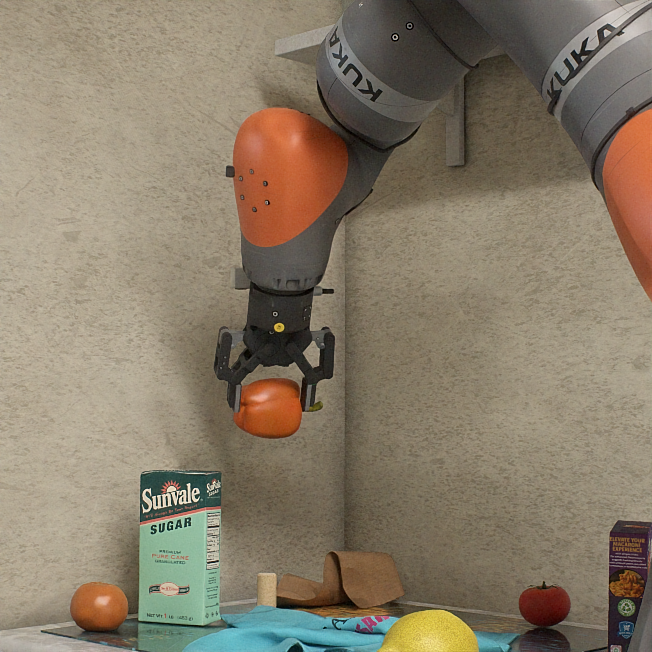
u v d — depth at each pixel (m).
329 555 1.711
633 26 1.151
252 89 1.914
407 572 1.919
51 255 1.660
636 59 1.136
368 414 1.986
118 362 1.726
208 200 1.846
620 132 1.117
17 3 1.641
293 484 1.937
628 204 1.085
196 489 1.570
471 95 1.882
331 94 1.399
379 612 1.676
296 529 1.938
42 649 1.436
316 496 1.969
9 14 1.633
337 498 2.000
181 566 1.567
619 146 1.113
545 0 1.176
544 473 1.765
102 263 1.715
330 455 1.994
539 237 1.790
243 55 1.904
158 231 1.782
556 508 1.750
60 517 1.653
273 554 1.903
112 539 1.707
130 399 1.737
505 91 1.841
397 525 1.936
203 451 1.820
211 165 1.853
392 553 1.940
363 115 1.392
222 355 1.601
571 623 1.609
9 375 1.611
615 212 1.109
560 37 1.174
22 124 1.639
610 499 1.694
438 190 1.915
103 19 1.733
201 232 1.835
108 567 1.701
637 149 1.093
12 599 1.600
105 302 1.715
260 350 1.603
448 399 1.883
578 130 1.175
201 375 1.823
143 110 1.773
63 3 1.690
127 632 1.514
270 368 1.915
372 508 1.971
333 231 1.550
